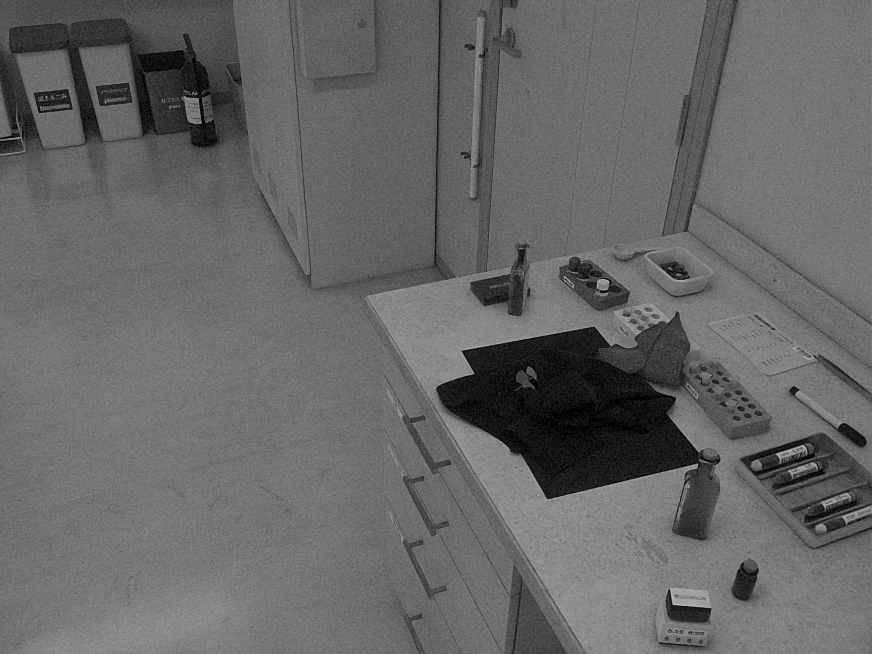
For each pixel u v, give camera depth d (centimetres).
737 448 117.8
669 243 165.5
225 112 446.9
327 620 192.2
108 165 390.1
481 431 119.7
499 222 256.2
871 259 131.3
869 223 130.3
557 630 95.6
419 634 173.8
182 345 277.0
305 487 225.9
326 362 271.0
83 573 201.6
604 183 196.6
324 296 302.7
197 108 397.9
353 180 288.2
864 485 111.7
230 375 264.6
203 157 399.3
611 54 183.5
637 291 150.9
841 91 130.2
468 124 265.7
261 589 198.8
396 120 282.2
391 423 159.7
